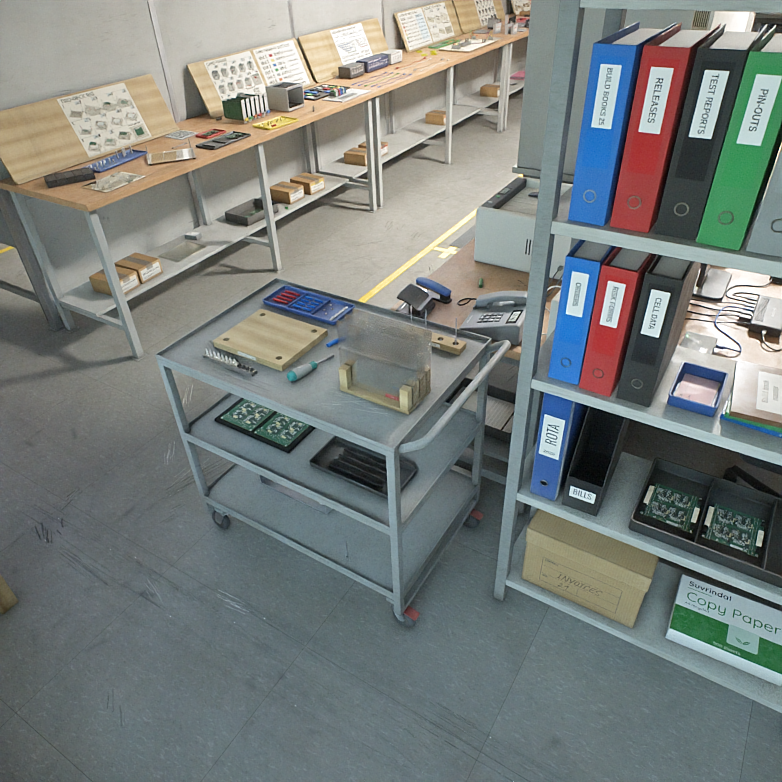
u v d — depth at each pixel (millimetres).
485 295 2087
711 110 1045
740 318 2003
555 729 1745
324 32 4669
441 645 1957
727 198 1096
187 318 3639
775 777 1629
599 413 1789
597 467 1820
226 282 3984
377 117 4499
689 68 1058
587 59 2700
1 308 3820
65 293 3497
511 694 1827
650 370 1359
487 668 1893
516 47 7676
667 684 1833
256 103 3781
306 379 1751
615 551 1769
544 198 1251
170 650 1978
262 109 3837
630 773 1650
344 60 4821
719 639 1756
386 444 1524
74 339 3500
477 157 5808
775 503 1645
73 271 3563
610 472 1676
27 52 3017
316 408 1646
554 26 2699
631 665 1883
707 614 1820
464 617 2032
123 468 2651
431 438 1470
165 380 1912
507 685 1849
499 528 2319
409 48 5471
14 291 3694
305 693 1852
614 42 1144
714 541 1596
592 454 1863
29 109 3062
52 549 2319
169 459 2685
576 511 1696
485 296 2079
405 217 4725
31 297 3615
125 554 2288
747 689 1694
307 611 2071
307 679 1886
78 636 2030
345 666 1914
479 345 1855
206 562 2245
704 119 1058
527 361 1490
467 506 2239
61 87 3202
